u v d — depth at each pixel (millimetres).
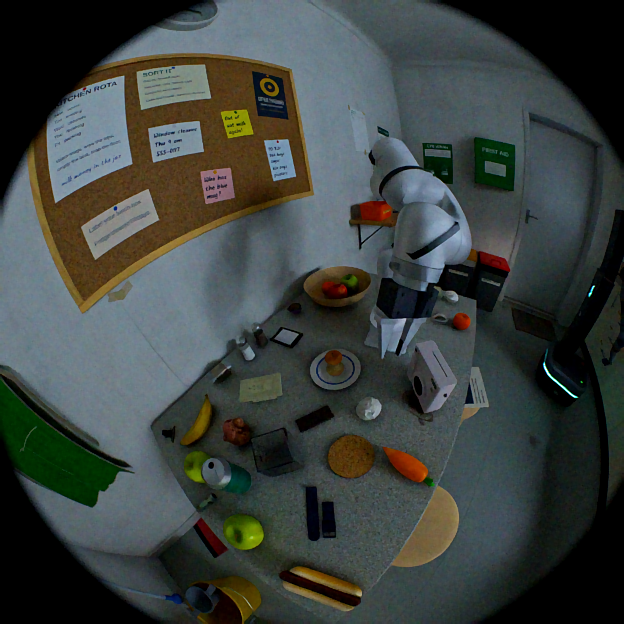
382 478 315
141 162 243
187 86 196
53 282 162
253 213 585
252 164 491
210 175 407
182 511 561
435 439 352
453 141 1094
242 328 703
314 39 297
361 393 484
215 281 561
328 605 97
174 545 463
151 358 438
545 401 793
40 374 137
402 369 517
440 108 918
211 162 390
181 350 520
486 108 652
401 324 539
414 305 275
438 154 1269
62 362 202
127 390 379
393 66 766
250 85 318
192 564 392
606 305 529
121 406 361
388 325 301
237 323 678
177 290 466
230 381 565
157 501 448
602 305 366
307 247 856
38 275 120
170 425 447
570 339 641
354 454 363
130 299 356
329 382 514
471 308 654
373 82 739
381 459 348
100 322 294
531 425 733
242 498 303
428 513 376
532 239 1207
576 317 626
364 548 205
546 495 347
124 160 205
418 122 1146
